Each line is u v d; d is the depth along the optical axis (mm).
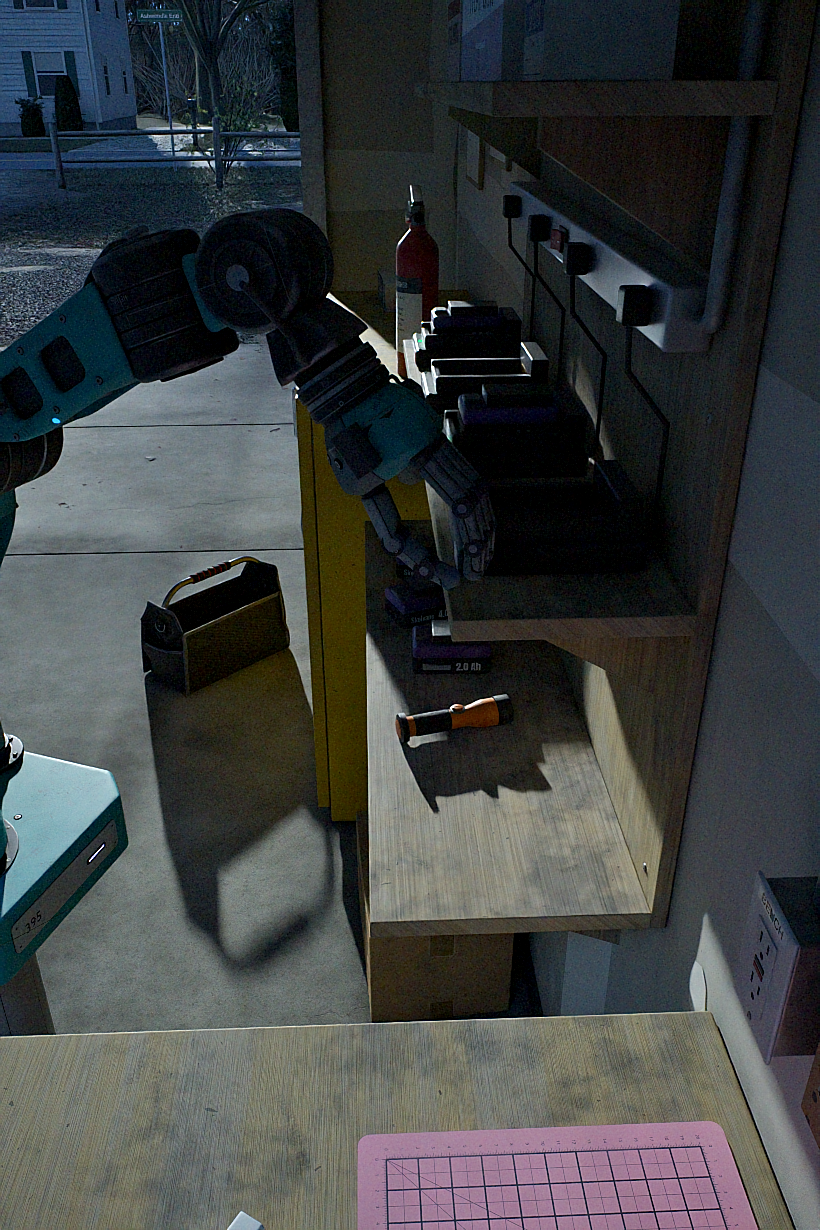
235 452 5099
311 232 639
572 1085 859
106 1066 877
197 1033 907
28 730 2911
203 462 4966
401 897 1083
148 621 3076
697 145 791
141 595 3677
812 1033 679
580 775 1273
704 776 942
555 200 1400
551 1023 916
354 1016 2016
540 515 1017
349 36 3021
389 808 1216
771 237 739
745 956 720
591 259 1090
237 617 3139
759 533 796
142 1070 874
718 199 811
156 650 3053
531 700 1428
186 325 644
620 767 1182
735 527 847
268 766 2754
